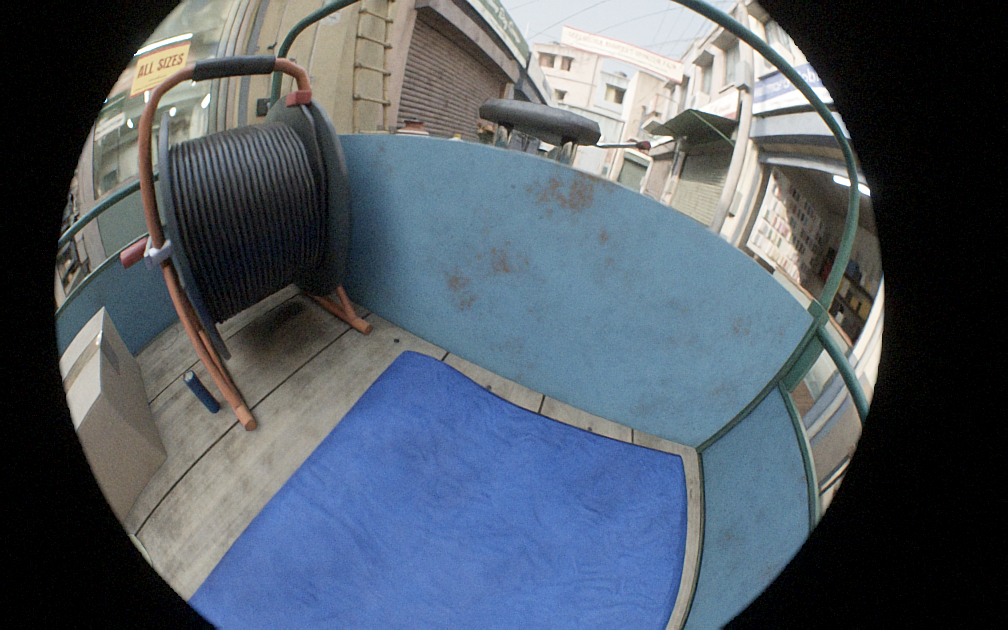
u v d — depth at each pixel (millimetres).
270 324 314
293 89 1082
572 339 253
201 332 235
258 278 186
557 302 241
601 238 193
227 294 155
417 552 137
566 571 125
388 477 182
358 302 392
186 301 184
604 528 161
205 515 78
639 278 192
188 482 92
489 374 329
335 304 359
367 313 384
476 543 152
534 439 252
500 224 229
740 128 1129
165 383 158
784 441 81
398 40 1525
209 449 140
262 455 167
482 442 239
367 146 243
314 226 217
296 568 81
